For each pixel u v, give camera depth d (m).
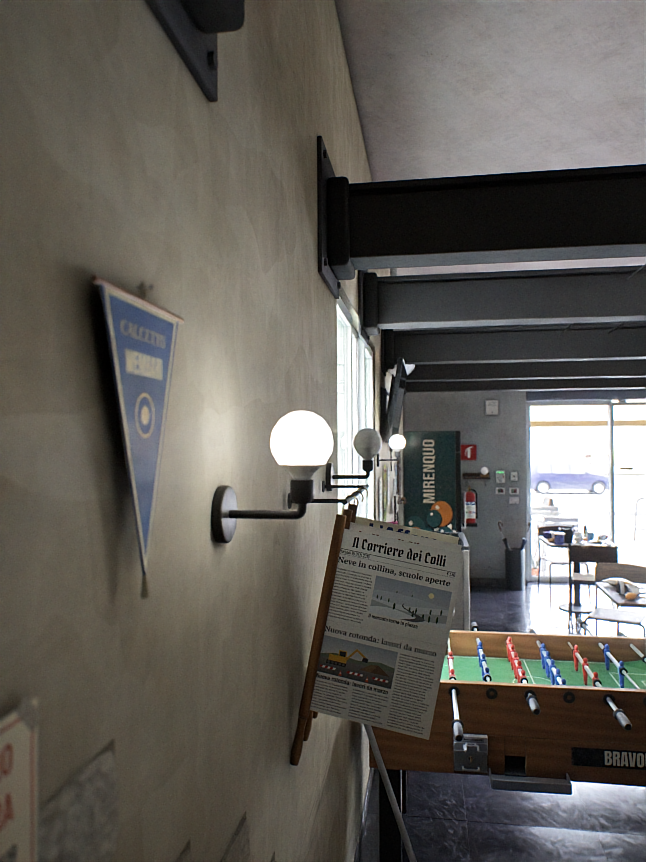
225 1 0.847
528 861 2.979
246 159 1.223
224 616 1.071
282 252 1.524
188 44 0.885
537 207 2.029
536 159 3.823
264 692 1.327
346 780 2.620
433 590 1.531
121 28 0.722
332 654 1.562
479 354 4.798
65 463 0.604
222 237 1.075
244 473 1.194
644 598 4.729
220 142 1.069
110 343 0.654
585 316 3.151
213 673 1.014
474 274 3.220
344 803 2.553
